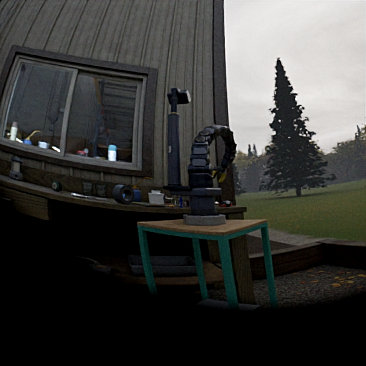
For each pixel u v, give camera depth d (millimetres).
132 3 2533
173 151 1033
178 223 827
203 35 2664
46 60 1815
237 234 714
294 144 20594
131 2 2522
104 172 1529
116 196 1047
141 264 1025
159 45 2393
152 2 2655
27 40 1803
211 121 2156
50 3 2110
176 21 2638
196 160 1014
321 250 1650
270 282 716
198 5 2864
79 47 2024
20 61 1691
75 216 1198
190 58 2449
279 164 20013
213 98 2297
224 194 1774
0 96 1405
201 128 2082
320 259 1581
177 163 1008
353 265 1318
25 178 1156
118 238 1231
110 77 2060
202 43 2607
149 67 2193
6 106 1426
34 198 767
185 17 2716
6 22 1762
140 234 721
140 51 2272
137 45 2294
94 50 2076
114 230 1262
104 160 1631
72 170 1409
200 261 874
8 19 1790
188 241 1424
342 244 1541
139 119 1917
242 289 863
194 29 2670
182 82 2268
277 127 22723
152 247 1286
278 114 23243
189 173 971
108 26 2271
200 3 2920
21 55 1712
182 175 1772
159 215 1434
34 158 1299
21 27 1830
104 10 2330
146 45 2323
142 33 2390
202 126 2096
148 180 1639
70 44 1996
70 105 1743
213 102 2273
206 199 891
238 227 751
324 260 1593
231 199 1765
